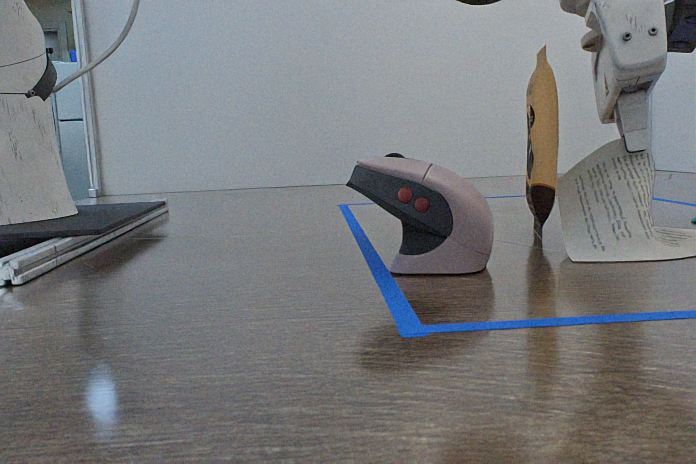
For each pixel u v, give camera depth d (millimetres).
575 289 403
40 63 719
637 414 224
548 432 213
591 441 206
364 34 1431
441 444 208
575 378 259
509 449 203
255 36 1416
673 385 247
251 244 643
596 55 602
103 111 1416
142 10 1392
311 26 1421
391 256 544
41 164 715
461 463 196
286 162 1459
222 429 226
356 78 1443
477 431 216
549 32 1458
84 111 1394
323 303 396
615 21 484
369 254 557
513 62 1462
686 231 537
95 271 536
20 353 323
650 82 516
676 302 363
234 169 1454
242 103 1434
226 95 1429
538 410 230
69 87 5072
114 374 287
